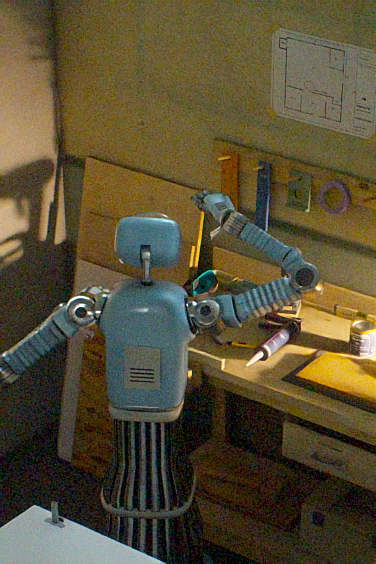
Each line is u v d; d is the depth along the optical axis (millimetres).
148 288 3888
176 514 4132
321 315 4686
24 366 3983
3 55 4718
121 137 4944
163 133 4832
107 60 4829
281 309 4626
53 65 4953
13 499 5129
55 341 3953
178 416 4022
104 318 3893
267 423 5152
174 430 4039
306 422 4405
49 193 5143
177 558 4236
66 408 5320
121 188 5001
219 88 4620
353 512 4528
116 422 4018
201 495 4864
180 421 4102
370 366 4336
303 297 3957
